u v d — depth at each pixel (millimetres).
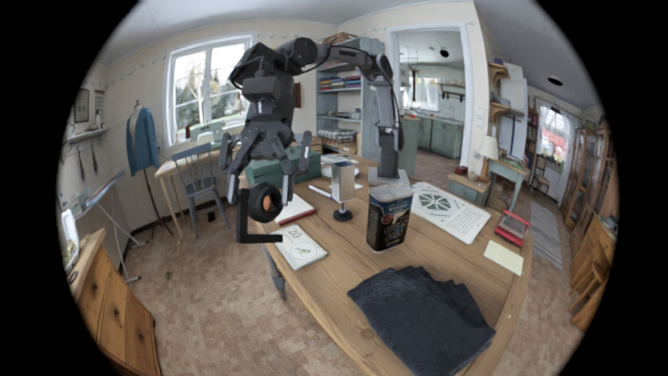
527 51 787
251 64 215
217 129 1577
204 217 1908
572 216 1229
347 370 686
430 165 3470
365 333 234
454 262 346
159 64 946
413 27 1252
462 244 392
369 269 352
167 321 700
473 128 1301
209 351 646
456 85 3489
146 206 1510
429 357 154
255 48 209
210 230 1702
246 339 801
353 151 2185
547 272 868
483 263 326
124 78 627
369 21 1613
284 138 266
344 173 439
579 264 493
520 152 1484
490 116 1193
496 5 401
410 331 202
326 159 901
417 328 202
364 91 1770
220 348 693
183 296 949
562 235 1207
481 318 197
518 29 517
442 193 620
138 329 376
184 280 1086
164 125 1380
